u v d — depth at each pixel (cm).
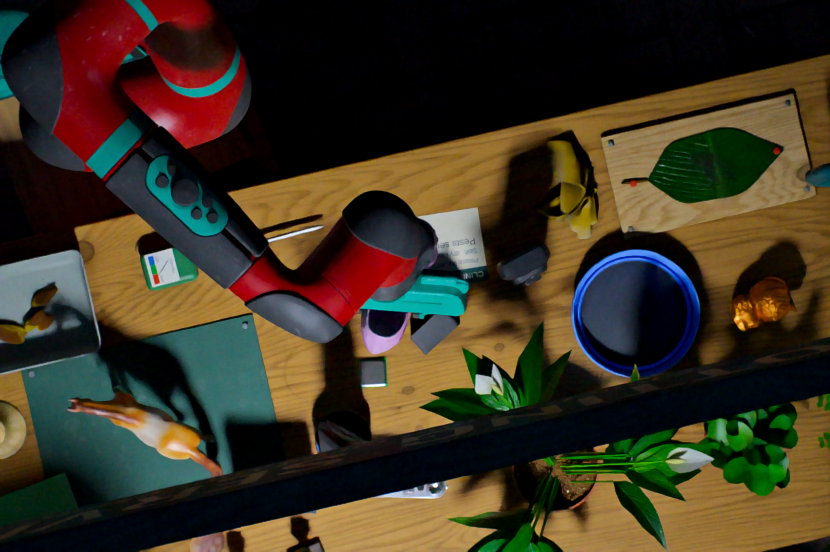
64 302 277.6
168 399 277.4
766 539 276.4
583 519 276.7
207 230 217.5
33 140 257.5
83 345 277.4
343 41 370.2
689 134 276.4
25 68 214.1
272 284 219.4
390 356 277.4
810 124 277.0
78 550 153.5
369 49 370.3
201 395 277.3
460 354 277.2
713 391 153.0
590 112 277.4
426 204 277.5
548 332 277.1
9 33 230.5
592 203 275.2
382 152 369.9
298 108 370.2
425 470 153.2
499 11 370.0
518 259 263.3
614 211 277.2
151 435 265.2
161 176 216.3
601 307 276.6
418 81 370.0
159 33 230.8
